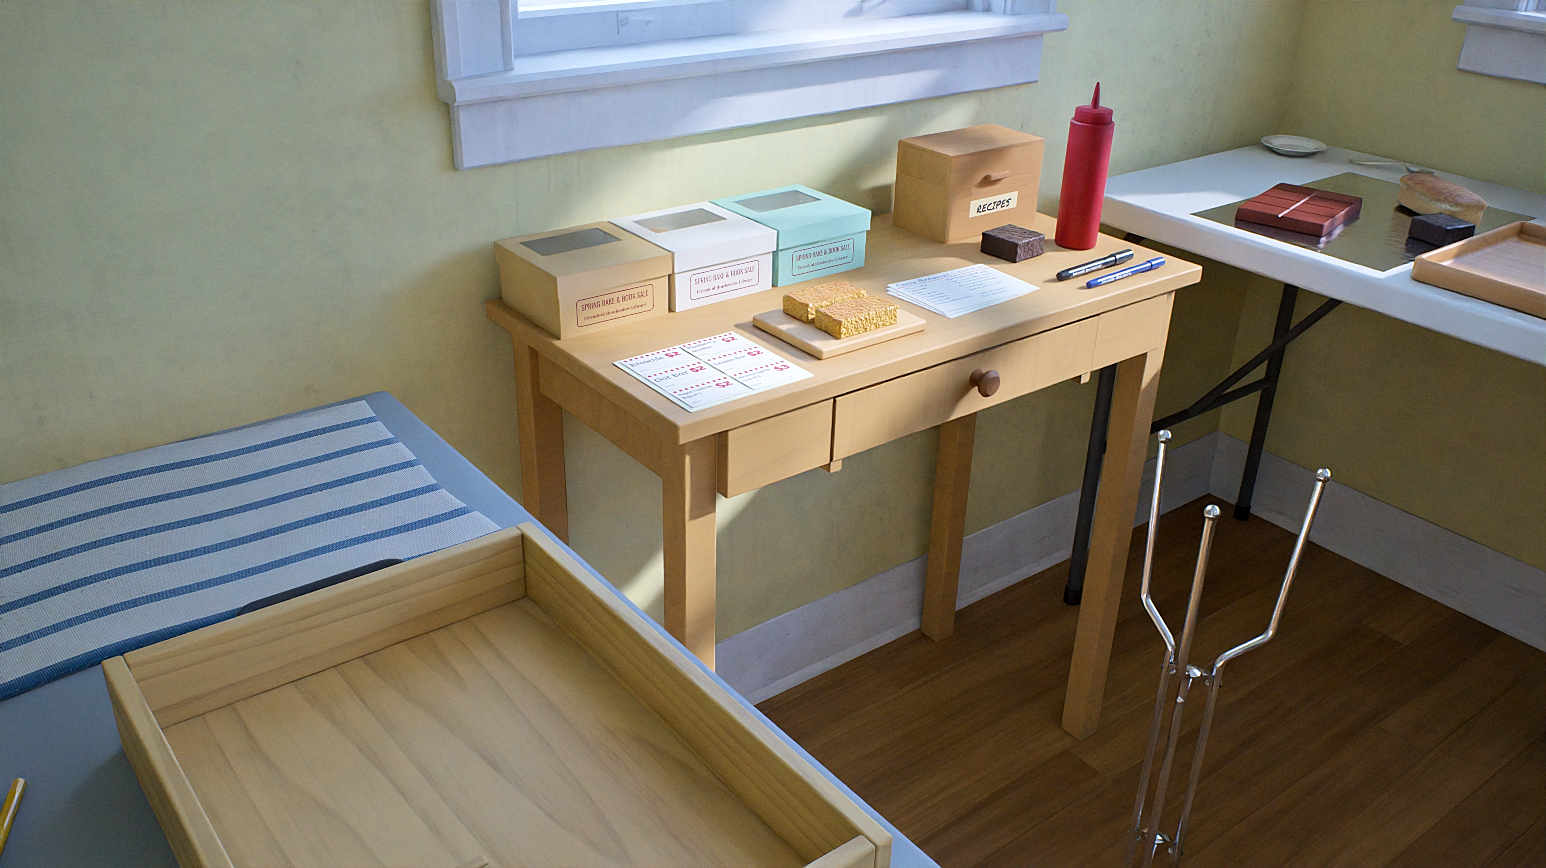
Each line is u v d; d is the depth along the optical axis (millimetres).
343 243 1340
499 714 811
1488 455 2200
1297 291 2349
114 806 744
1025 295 1516
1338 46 2224
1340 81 2237
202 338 1287
